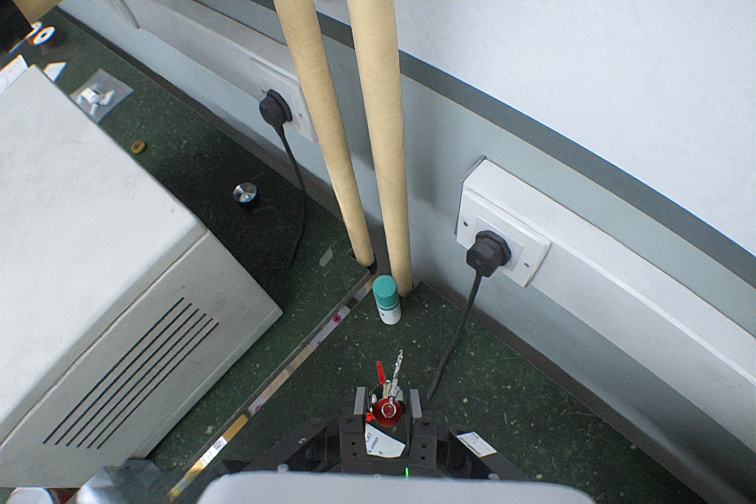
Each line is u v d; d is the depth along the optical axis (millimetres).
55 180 409
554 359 590
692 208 252
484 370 554
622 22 199
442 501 82
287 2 272
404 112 403
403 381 561
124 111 832
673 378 346
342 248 647
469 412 537
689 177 238
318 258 646
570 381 607
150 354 429
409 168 478
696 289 299
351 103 458
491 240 367
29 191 410
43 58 970
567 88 256
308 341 613
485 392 544
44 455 386
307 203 638
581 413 519
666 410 462
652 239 298
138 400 459
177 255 375
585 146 281
